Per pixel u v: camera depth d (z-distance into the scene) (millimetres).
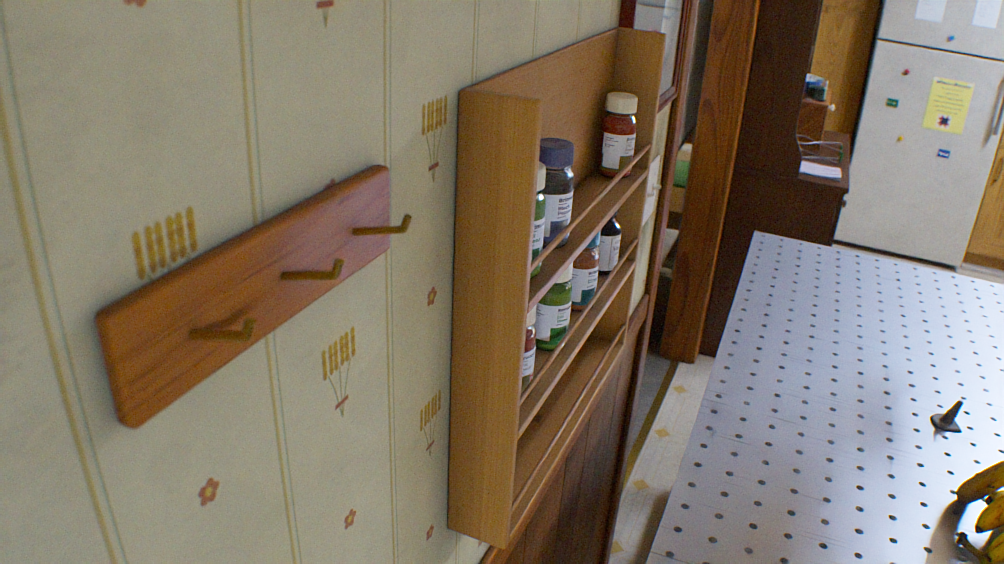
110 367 314
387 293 553
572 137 858
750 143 2751
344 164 464
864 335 1554
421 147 550
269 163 397
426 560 753
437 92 553
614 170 940
